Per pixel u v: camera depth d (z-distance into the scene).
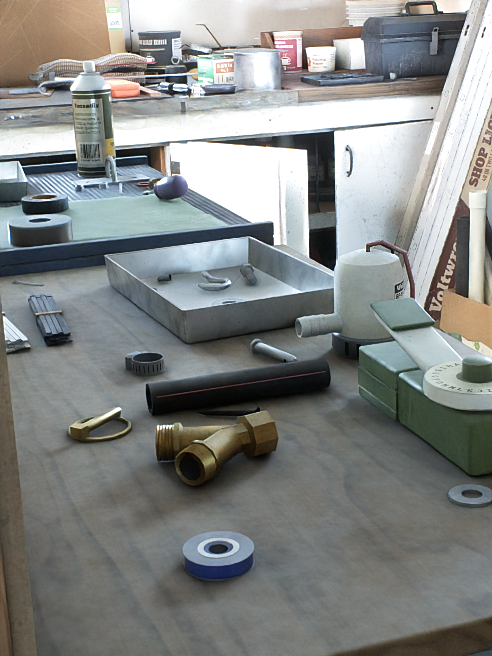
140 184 1.864
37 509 0.772
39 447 0.874
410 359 0.906
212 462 0.791
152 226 1.551
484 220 3.648
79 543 0.723
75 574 0.686
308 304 1.140
